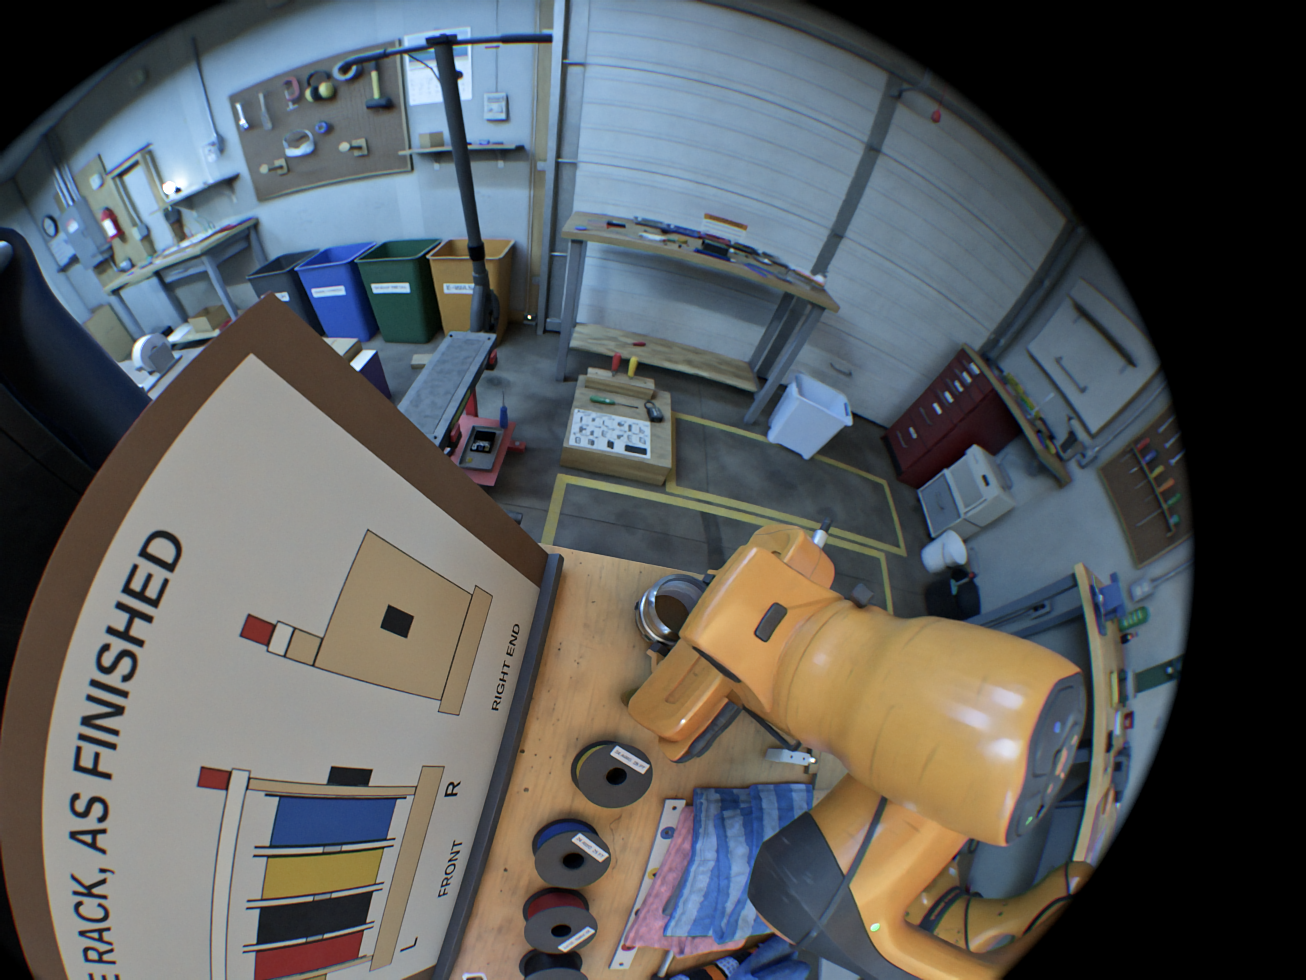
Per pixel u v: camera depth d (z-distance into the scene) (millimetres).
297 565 170
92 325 1683
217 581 136
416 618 235
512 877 261
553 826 282
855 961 51
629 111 694
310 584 175
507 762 291
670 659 286
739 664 167
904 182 466
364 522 205
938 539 1256
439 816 234
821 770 285
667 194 1044
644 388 1472
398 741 213
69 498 128
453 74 301
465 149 529
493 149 1002
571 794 299
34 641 66
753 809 265
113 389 166
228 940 85
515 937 227
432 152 1006
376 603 210
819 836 117
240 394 140
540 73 587
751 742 314
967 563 1261
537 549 365
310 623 174
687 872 232
